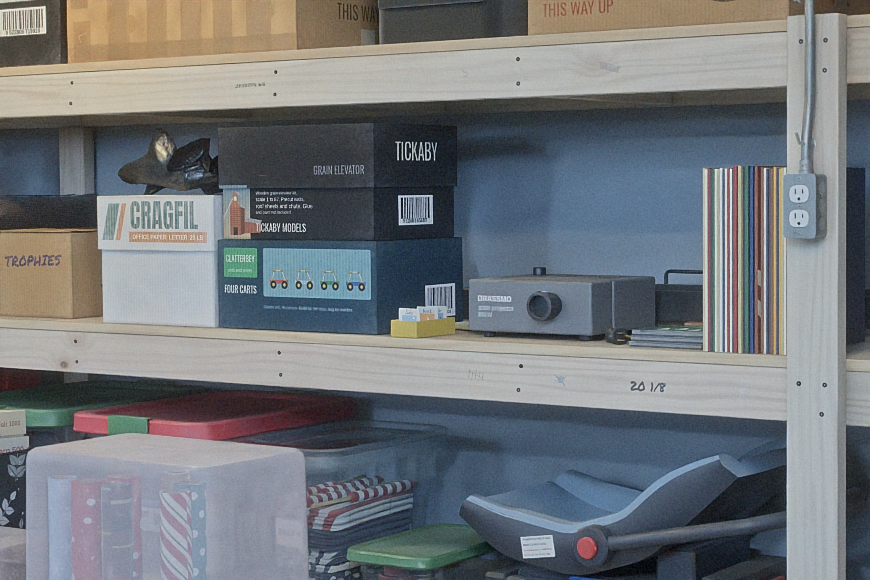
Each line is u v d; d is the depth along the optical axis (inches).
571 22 132.36
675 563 135.37
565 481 152.52
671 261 154.83
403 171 145.69
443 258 149.98
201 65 150.55
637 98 146.88
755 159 150.14
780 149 148.88
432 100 138.08
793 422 121.44
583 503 151.06
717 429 153.22
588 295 134.72
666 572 135.82
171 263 154.72
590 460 160.13
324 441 176.37
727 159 151.52
